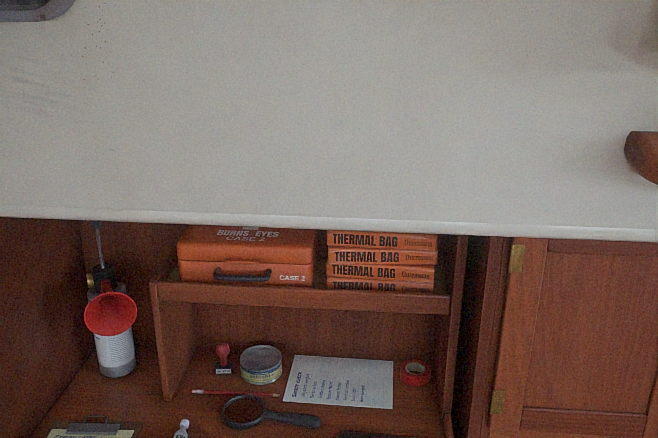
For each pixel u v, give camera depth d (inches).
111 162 29.26
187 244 42.34
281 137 27.75
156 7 24.91
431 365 50.72
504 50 24.70
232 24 25.04
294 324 50.92
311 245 42.39
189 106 27.27
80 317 49.95
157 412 45.39
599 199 28.16
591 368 38.01
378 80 25.85
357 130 27.23
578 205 28.43
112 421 44.49
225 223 30.64
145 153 28.82
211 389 47.81
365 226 30.00
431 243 40.59
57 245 45.96
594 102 25.60
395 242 40.87
